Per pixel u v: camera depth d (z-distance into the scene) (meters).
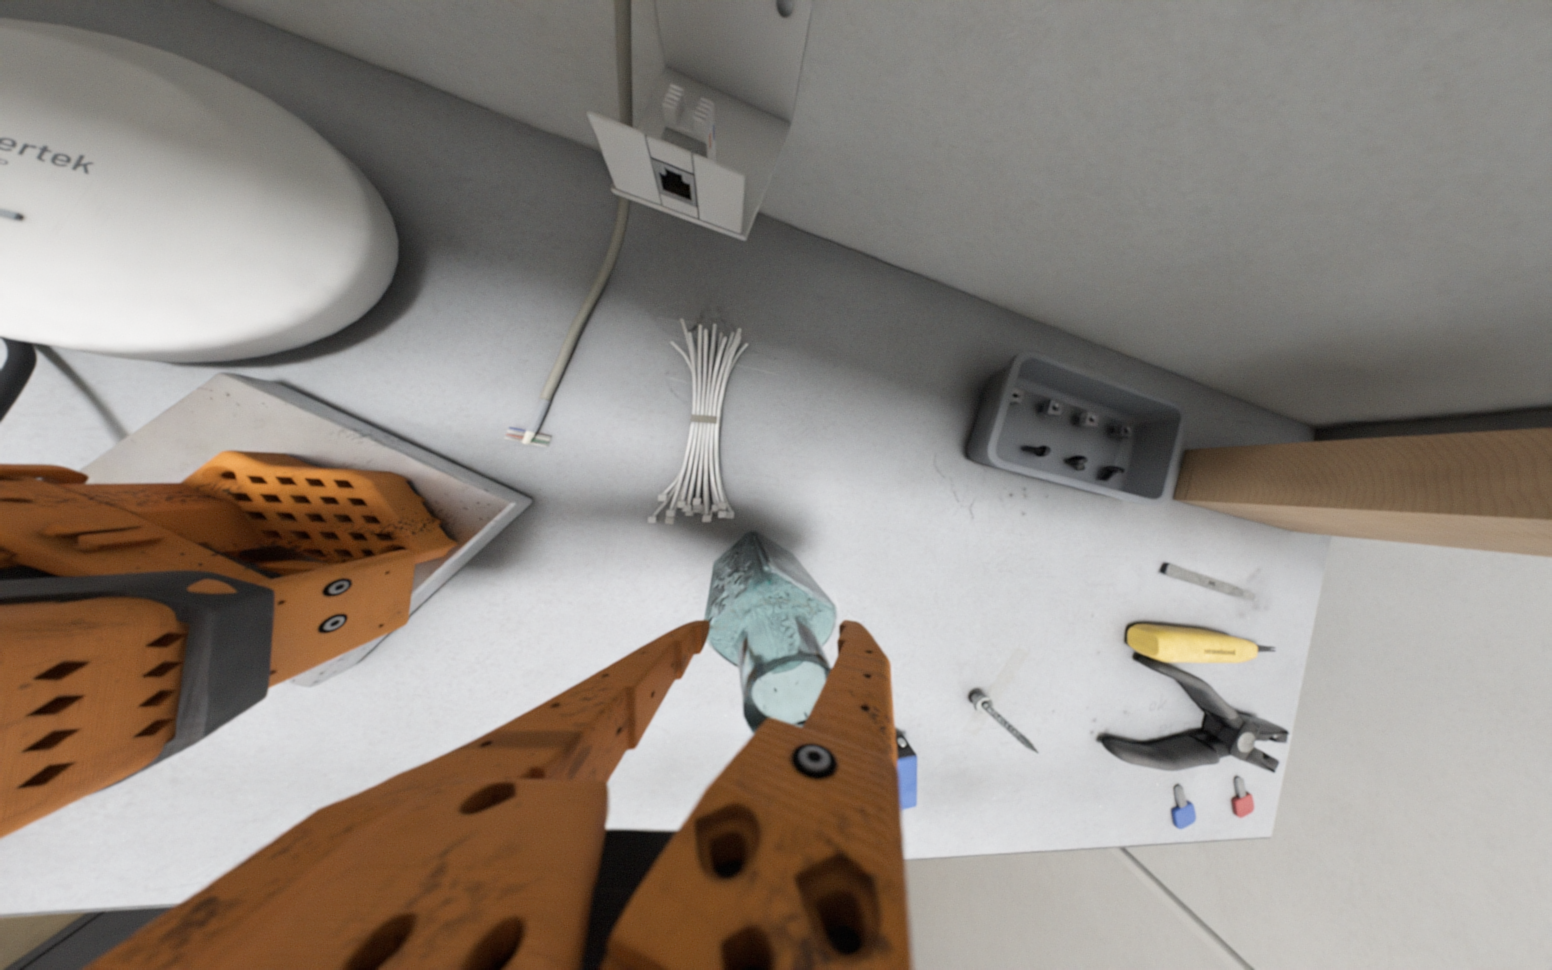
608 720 0.055
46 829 0.125
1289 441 0.298
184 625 0.064
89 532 0.082
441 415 0.155
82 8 0.130
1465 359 0.196
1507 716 0.324
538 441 0.161
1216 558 0.274
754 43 0.117
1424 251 0.142
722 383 0.174
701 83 0.132
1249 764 0.281
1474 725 0.335
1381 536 0.242
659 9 0.113
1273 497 0.215
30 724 0.050
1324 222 0.139
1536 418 0.222
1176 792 0.258
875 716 0.051
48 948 0.482
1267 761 0.258
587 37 0.127
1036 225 0.166
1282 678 0.292
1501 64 0.092
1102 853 0.546
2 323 0.105
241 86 0.120
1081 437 0.240
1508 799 0.312
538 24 0.126
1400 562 0.400
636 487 0.174
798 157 0.156
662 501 0.177
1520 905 0.295
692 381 0.181
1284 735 0.262
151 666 0.061
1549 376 0.196
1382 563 0.410
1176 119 0.116
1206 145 0.122
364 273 0.132
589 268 0.170
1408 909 0.334
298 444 0.130
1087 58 0.106
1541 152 0.107
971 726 0.219
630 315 0.174
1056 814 0.234
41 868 0.125
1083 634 0.241
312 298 0.124
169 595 0.063
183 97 0.109
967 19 0.103
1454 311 0.167
